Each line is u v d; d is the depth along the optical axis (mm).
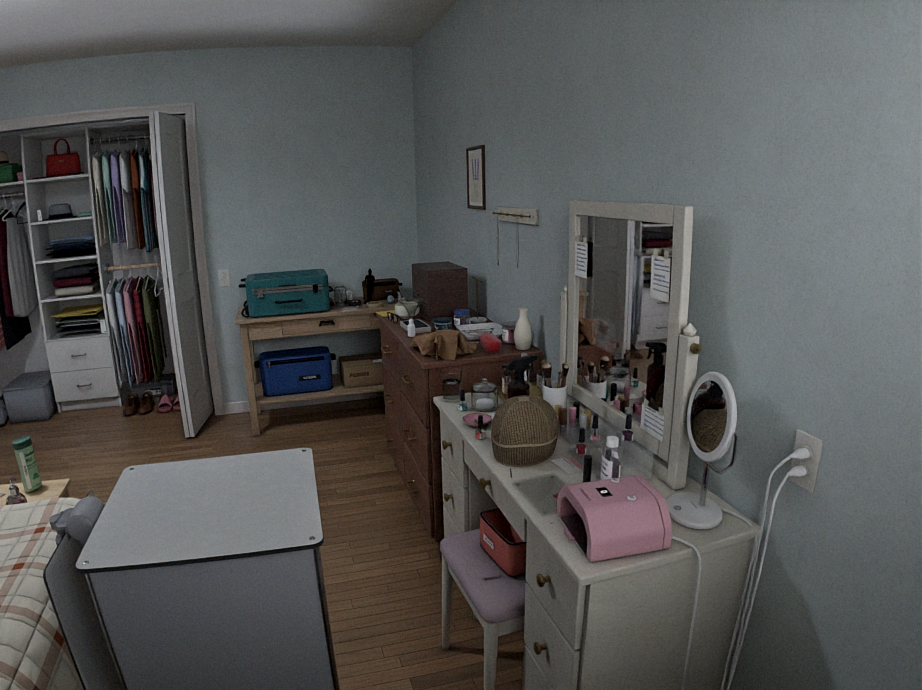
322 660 1129
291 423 3925
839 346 1029
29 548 1435
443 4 2939
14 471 3161
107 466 3273
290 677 1120
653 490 1231
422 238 4066
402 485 3080
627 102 1608
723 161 1277
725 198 1287
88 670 1066
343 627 2037
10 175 3723
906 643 888
